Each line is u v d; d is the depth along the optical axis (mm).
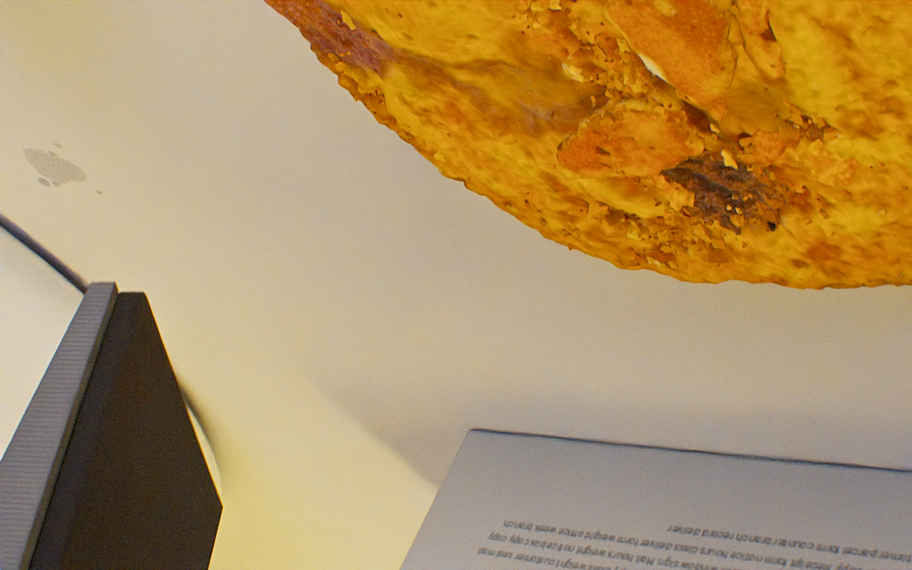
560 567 240
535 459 257
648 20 133
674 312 208
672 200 159
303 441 315
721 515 229
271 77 202
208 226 249
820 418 215
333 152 212
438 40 150
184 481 112
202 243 255
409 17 149
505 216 206
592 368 232
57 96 233
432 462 293
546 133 158
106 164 246
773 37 130
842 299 188
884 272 158
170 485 109
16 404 273
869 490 217
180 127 225
